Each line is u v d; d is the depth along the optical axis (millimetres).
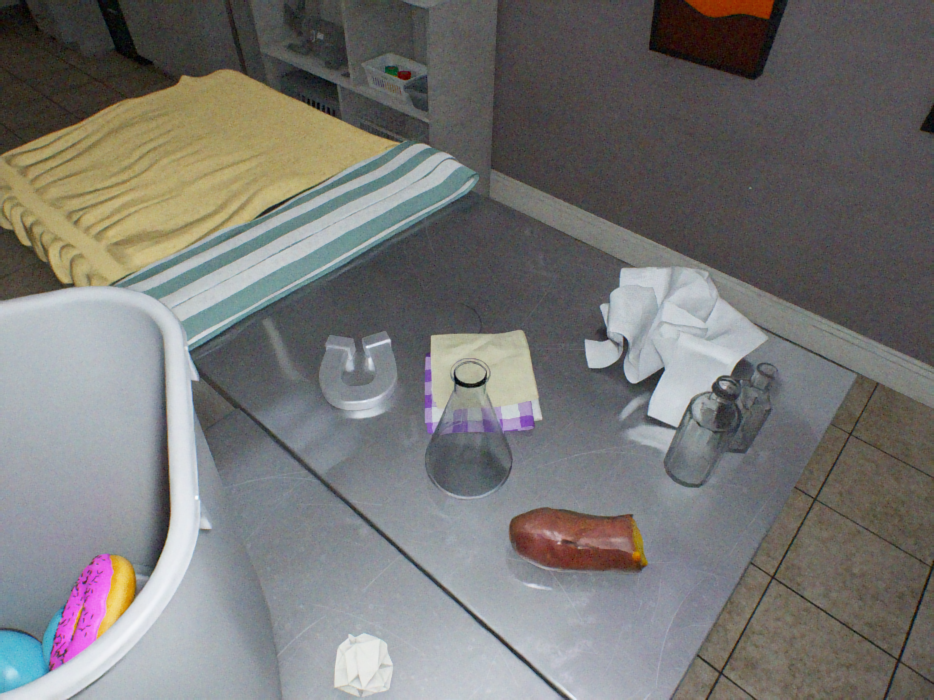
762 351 886
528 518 636
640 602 633
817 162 1835
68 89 3611
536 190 2639
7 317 376
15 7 4592
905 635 1503
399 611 624
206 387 895
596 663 592
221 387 829
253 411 800
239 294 915
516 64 2359
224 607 361
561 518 636
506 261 1026
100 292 384
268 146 1268
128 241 1031
